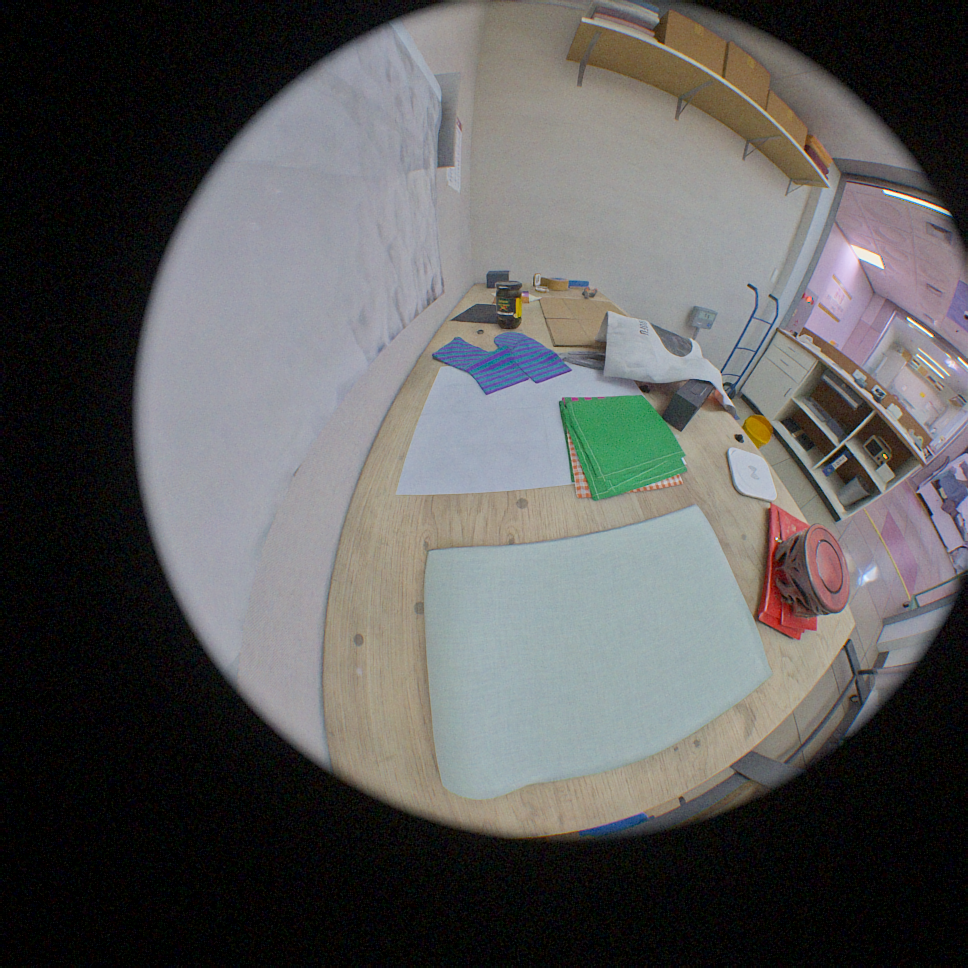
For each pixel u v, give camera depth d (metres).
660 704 0.090
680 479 0.286
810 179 0.496
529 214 0.852
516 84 0.345
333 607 0.109
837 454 1.269
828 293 1.886
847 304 2.052
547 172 0.709
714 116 0.435
